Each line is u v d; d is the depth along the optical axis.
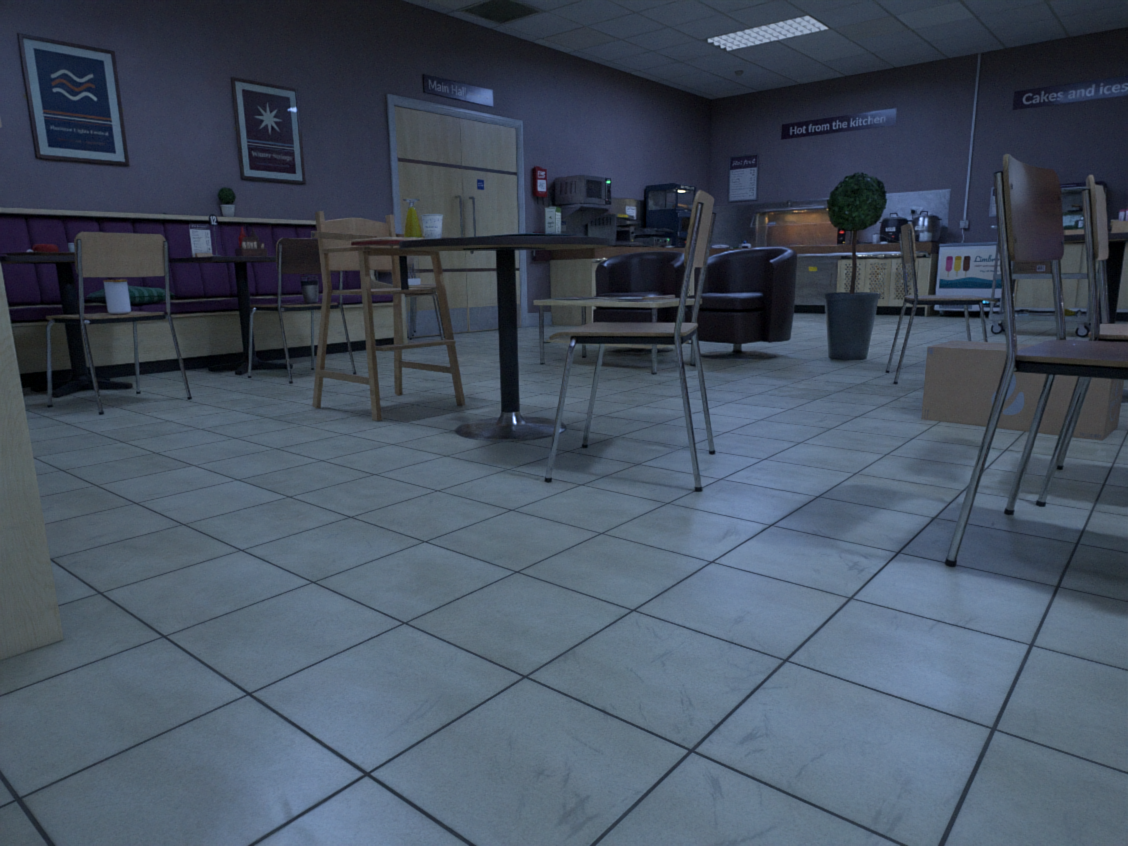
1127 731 1.026
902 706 1.093
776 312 5.052
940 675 1.173
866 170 9.700
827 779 0.941
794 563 1.624
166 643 1.318
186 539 1.835
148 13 5.165
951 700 1.106
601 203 8.509
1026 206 1.576
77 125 4.913
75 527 1.937
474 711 1.099
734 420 3.141
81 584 1.577
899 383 4.035
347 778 0.958
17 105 4.669
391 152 6.788
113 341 4.717
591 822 0.874
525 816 0.886
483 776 0.957
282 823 0.881
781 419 3.145
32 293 4.693
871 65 9.160
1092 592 1.457
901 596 1.454
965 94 8.857
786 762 0.974
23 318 4.315
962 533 1.570
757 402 3.546
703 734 1.035
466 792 0.928
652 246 9.120
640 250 8.863
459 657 1.253
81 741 1.043
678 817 0.880
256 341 5.437
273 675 1.207
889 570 1.578
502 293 2.899
